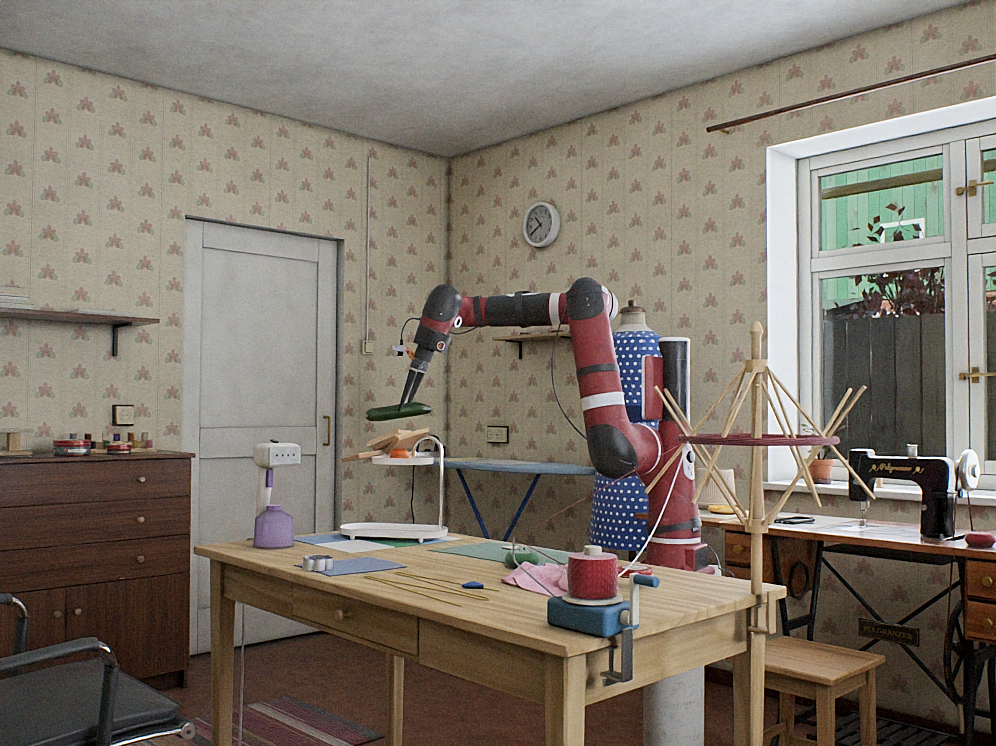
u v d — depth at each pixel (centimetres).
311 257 453.0
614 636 143.6
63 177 365.5
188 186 402.5
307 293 452.4
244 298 428.6
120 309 380.7
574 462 434.0
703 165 384.3
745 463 366.1
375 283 472.3
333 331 461.2
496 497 473.3
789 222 373.9
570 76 380.8
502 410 471.6
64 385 364.5
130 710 183.4
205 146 408.4
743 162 370.1
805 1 308.0
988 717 269.6
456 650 161.3
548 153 451.7
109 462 339.8
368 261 468.1
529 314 247.0
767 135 362.2
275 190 432.7
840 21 323.6
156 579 351.3
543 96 405.7
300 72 377.3
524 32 336.2
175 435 396.4
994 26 300.1
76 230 368.8
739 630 177.0
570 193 440.2
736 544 296.5
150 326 389.6
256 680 371.8
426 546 232.0
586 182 432.7
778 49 349.9
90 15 321.0
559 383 442.4
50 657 165.4
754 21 324.7
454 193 504.4
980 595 241.1
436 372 499.6
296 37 341.2
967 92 306.2
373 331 470.9
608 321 225.9
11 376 350.8
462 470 493.6
